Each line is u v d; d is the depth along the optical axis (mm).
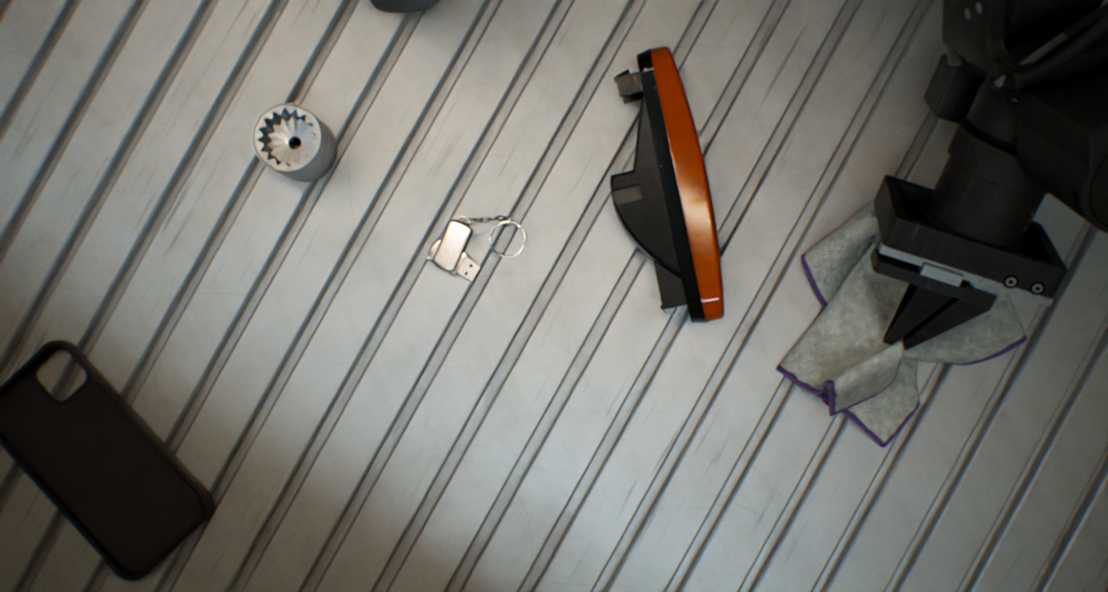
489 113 735
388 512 728
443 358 742
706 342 728
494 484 727
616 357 728
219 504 730
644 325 729
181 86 739
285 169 688
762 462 724
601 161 733
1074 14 515
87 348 747
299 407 731
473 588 725
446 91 748
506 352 731
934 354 703
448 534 726
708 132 744
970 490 721
